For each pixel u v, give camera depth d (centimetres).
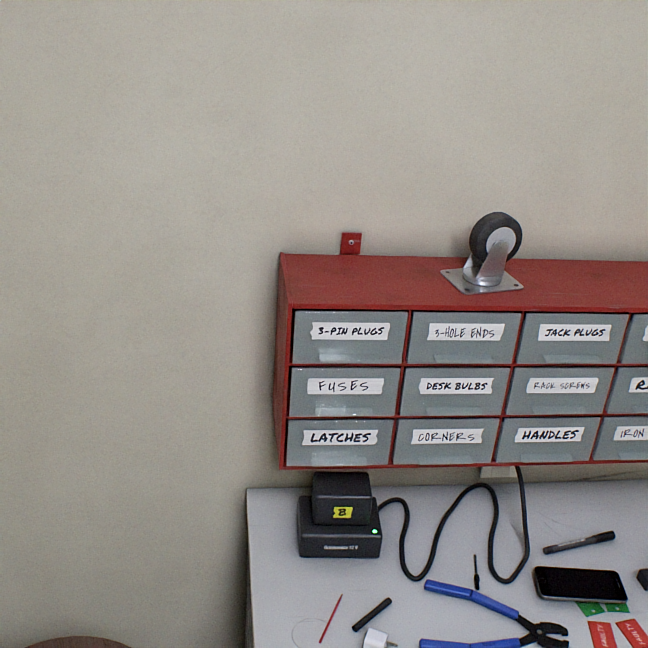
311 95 112.7
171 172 115.8
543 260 126.9
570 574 126.7
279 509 139.2
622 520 141.9
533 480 150.4
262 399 135.6
